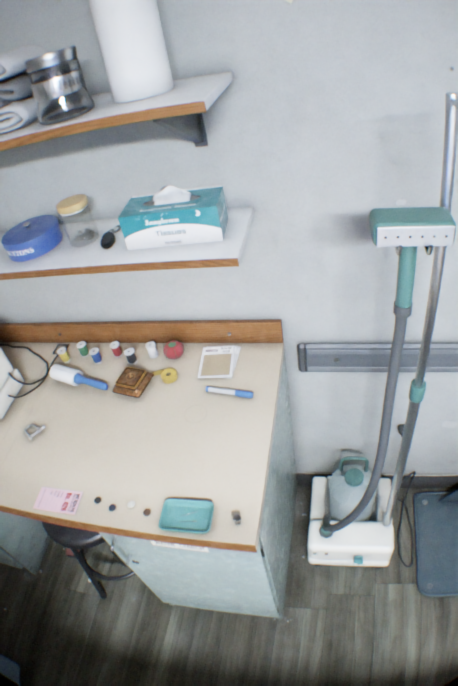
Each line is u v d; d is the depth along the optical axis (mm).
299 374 1469
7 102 801
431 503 1734
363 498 1149
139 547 1125
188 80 871
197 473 1065
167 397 1269
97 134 1032
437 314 1215
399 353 906
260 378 1269
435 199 997
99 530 1004
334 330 1321
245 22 811
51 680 1356
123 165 1080
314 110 917
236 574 1143
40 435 1227
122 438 1180
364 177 999
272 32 817
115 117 721
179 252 980
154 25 715
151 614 1578
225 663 1398
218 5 792
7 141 776
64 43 880
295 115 932
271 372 1280
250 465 1060
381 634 1385
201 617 1549
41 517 1034
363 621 1438
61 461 1147
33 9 819
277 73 876
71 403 1307
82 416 1261
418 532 1651
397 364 922
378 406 1509
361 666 1306
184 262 954
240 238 985
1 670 1230
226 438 1131
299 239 1141
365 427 1596
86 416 1259
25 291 1430
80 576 1730
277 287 1254
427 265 1120
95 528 1000
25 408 1319
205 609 1572
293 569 1647
